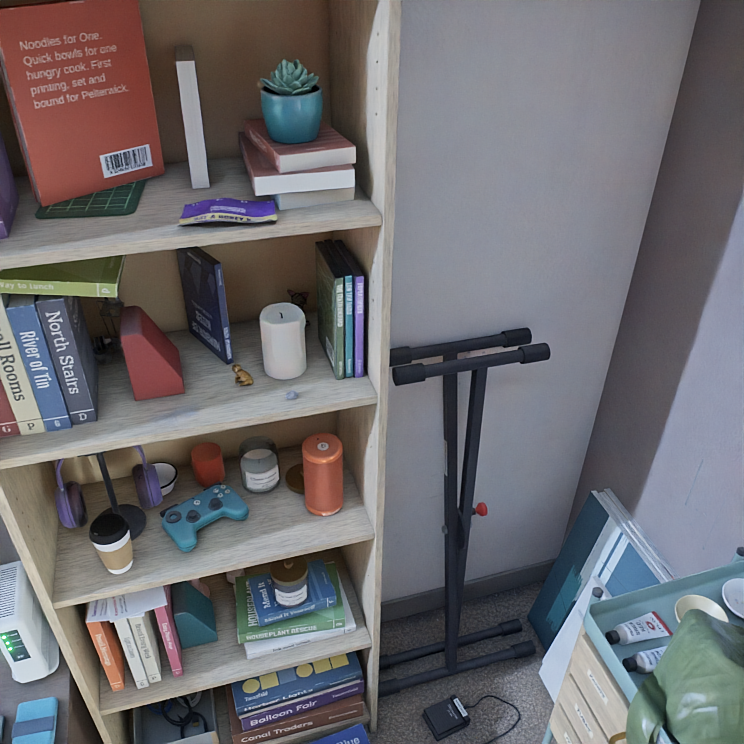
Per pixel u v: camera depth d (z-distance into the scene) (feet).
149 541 4.229
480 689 6.099
